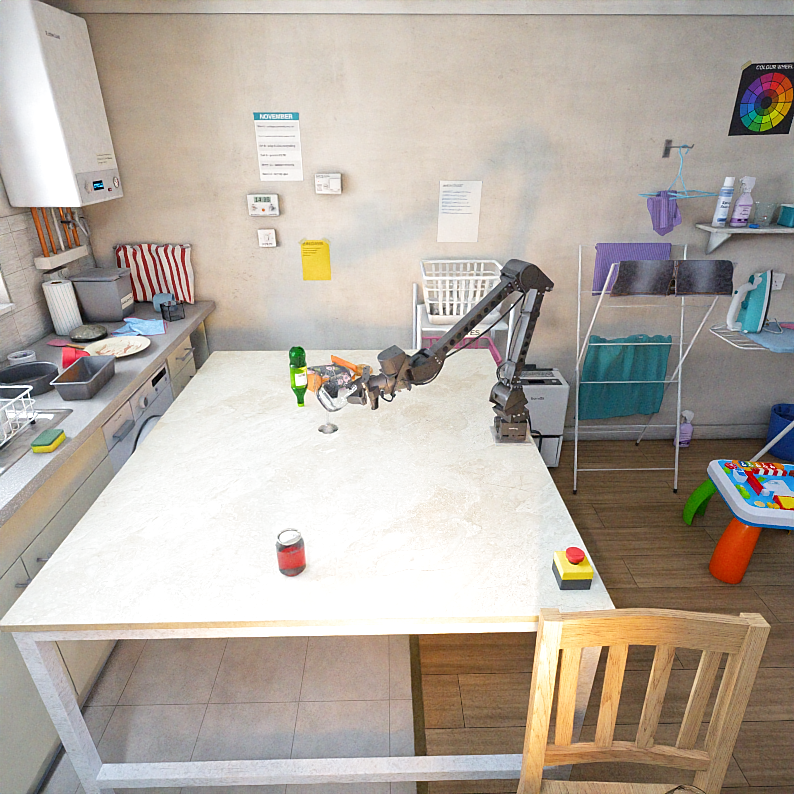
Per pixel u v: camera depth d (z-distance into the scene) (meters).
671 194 2.574
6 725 1.331
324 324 2.948
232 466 1.625
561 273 2.850
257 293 2.862
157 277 2.740
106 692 1.814
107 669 1.892
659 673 1.028
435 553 1.286
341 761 1.406
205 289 2.847
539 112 2.507
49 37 1.962
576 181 2.646
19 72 1.947
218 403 2.006
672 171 2.635
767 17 2.360
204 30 2.336
